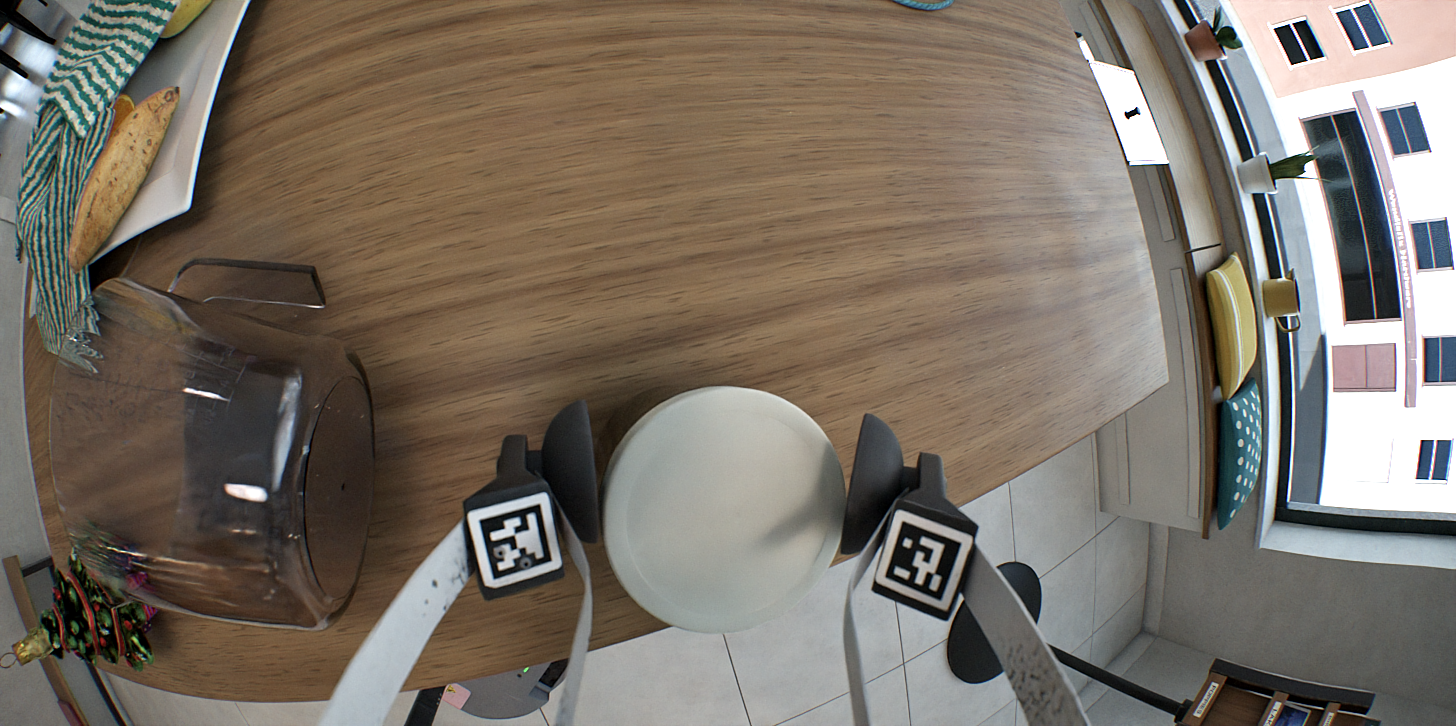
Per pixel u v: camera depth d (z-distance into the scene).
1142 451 1.213
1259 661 0.899
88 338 0.057
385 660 0.057
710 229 0.229
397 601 0.064
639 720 0.954
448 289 0.195
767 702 1.042
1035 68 0.308
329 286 0.178
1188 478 1.053
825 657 1.086
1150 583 1.520
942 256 0.269
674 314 0.224
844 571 1.100
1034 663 0.062
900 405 0.258
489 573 0.092
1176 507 1.099
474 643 0.194
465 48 0.194
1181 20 0.945
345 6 0.171
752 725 1.031
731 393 0.134
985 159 0.283
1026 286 0.290
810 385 0.243
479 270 0.199
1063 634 1.364
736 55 0.235
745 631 1.028
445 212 0.194
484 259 0.200
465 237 0.197
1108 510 1.366
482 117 0.198
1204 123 0.983
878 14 0.263
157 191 0.127
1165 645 1.396
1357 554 0.506
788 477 0.139
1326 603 0.611
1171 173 0.912
